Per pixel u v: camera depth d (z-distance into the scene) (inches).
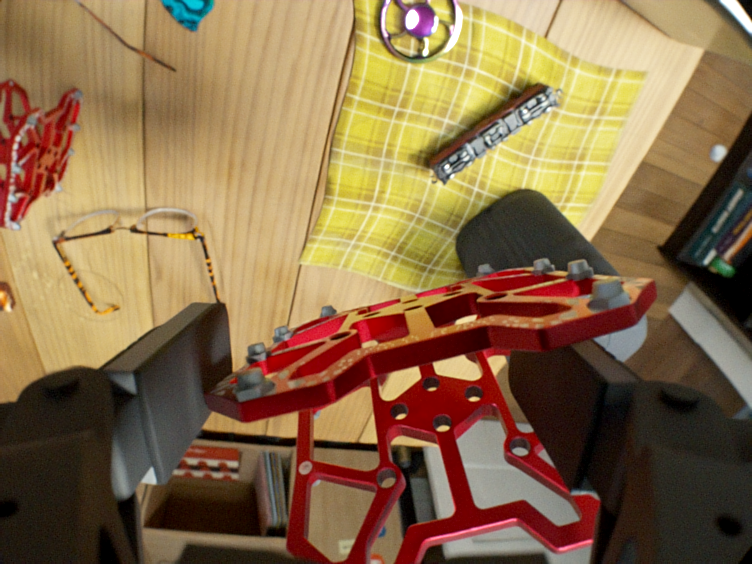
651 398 2.00
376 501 4.02
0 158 9.95
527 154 13.83
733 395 86.31
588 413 2.36
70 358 18.20
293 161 13.32
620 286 2.50
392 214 14.86
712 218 47.72
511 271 5.66
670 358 72.50
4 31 9.58
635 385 2.14
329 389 2.60
